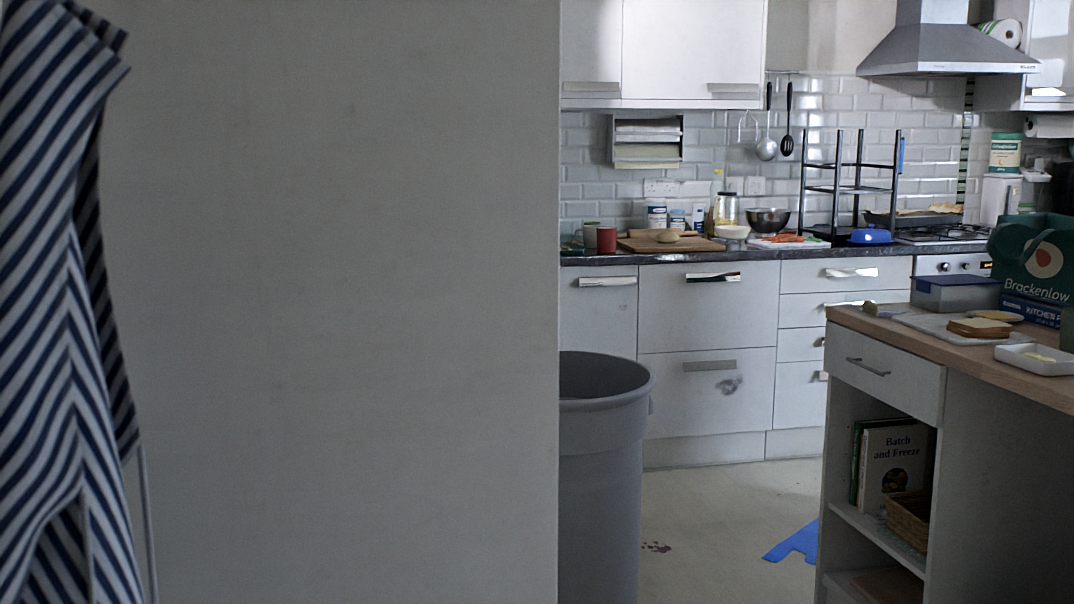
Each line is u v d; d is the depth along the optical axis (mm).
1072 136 4278
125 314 1004
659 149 3985
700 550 3056
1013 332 2171
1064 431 2167
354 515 1104
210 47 974
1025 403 2128
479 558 1150
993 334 2114
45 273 765
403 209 1050
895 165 3851
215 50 975
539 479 1149
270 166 1009
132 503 1043
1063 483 2195
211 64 977
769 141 4097
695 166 4114
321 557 1104
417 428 1101
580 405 2337
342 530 1104
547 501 1157
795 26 4104
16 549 755
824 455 2607
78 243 806
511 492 1143
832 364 2508
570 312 3503
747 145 4152
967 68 3809
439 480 1119
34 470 761
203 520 1064
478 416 1116
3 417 744
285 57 992
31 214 752
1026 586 2227
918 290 2491
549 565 1174
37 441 763
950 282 2437
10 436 748
